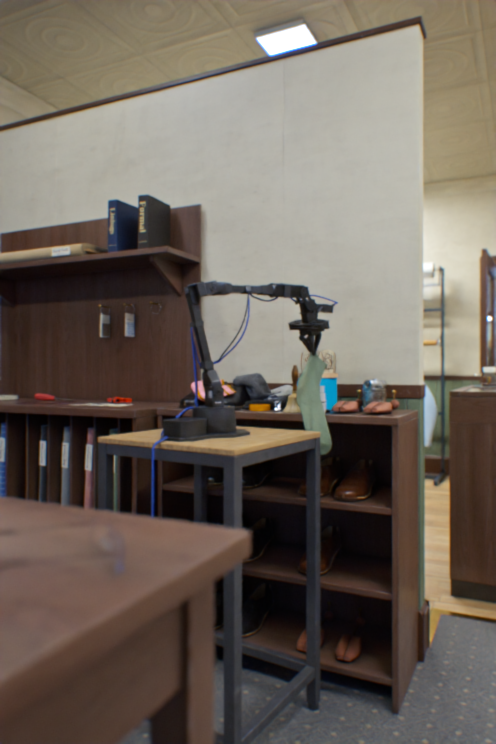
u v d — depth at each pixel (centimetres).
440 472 554.8
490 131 443.5
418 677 192.7
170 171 252.8
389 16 299.4
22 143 292.5
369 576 187.8
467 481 259.0
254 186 234.7
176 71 354.8
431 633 224.2
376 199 212.6
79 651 41.6
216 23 305.6
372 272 213.1
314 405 183.5
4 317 292.6
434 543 341.4
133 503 202.7
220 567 60.9
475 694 182.6
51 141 283.8
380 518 208.1
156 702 58.0
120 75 359.7
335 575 188.7
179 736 62.5
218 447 140.2
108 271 263.3
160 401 250.3
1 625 42.9
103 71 354.9
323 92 221.9
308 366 183.9
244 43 323.5
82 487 228.6
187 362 244.3
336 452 215.5
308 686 174.3
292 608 222.9
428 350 575.4
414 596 196.4
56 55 336.9
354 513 212.3
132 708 54.5
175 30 311.9
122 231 238.9
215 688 185.9
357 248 215.7
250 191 235.5
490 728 165.3
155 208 234.2
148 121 258.1
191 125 248.1
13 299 288.2
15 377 289.0
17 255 255.4
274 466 226.6
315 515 173.4
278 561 202.5
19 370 287.8
